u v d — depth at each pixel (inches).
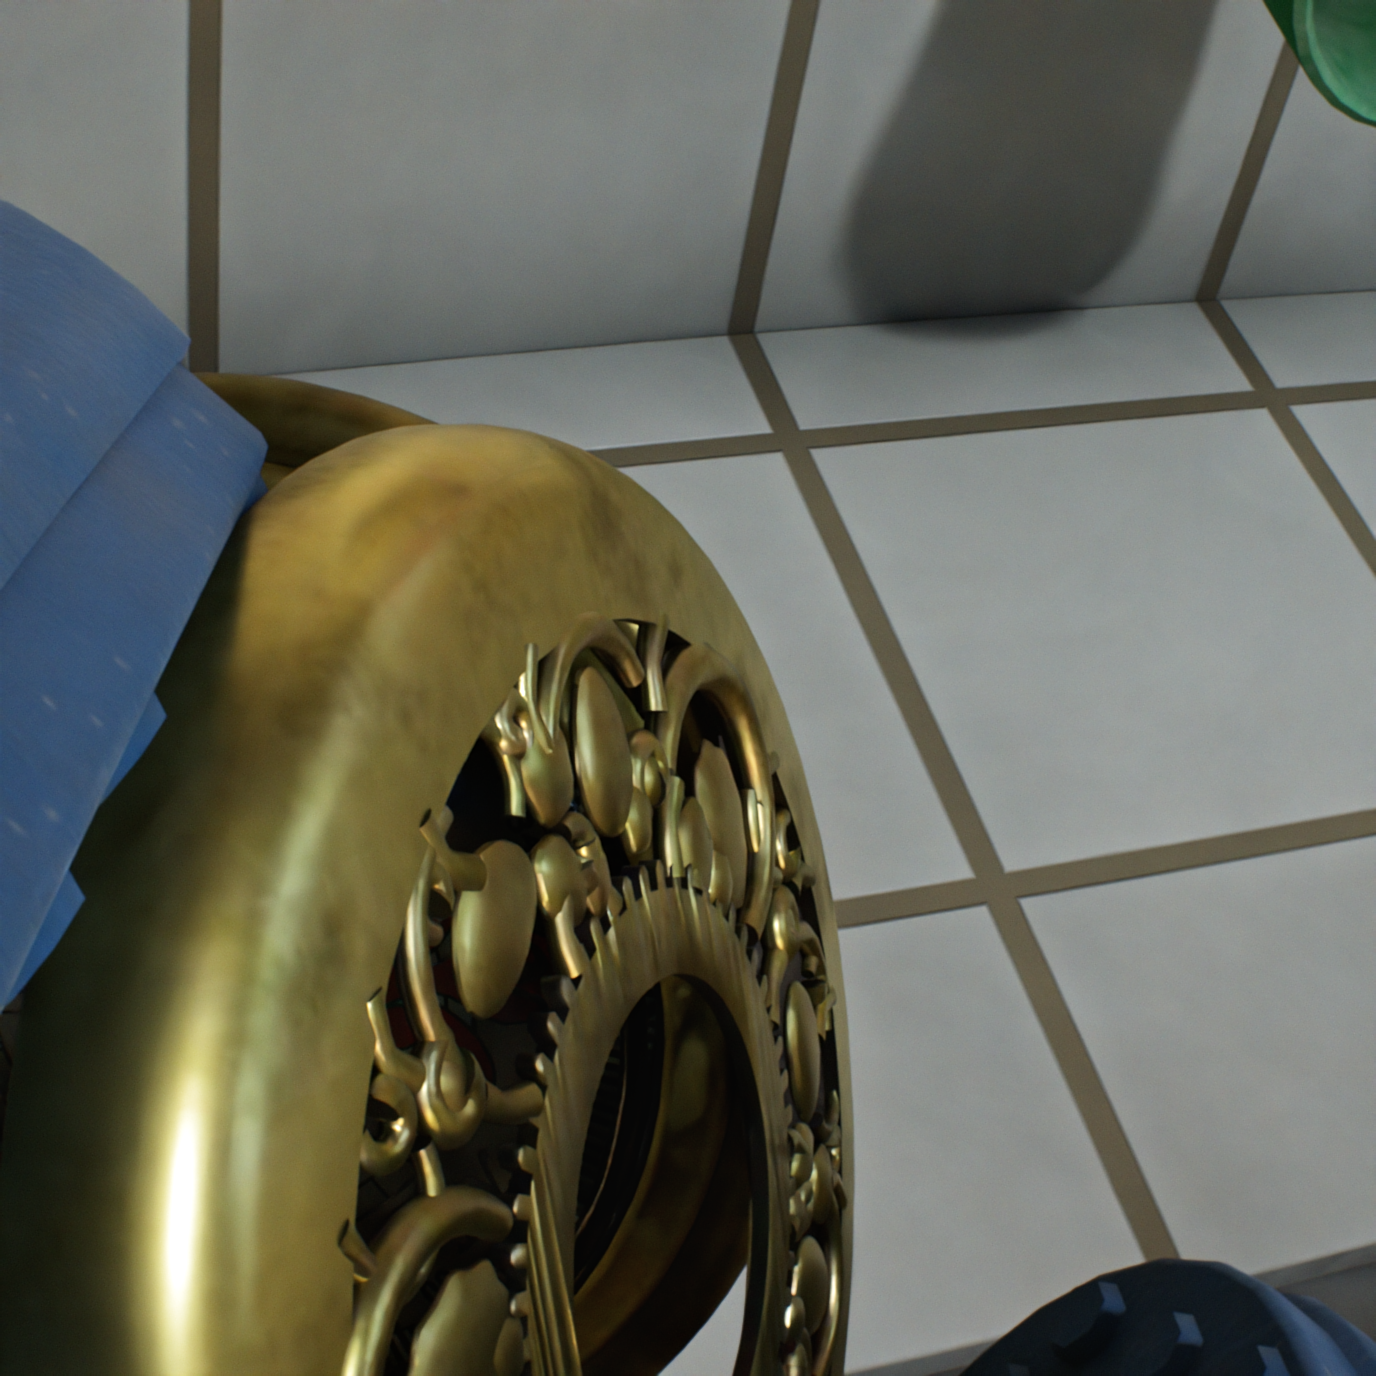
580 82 14.93
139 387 2.02
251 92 14.25
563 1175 2.16
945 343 17.23
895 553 15.61
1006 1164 12.48
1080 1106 12.80
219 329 15.56
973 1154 12.50
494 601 2.17
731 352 16.80
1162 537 16.11
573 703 2.31
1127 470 16.55
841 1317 3.02
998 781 14.36
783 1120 2.75
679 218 16.02
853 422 16.47
